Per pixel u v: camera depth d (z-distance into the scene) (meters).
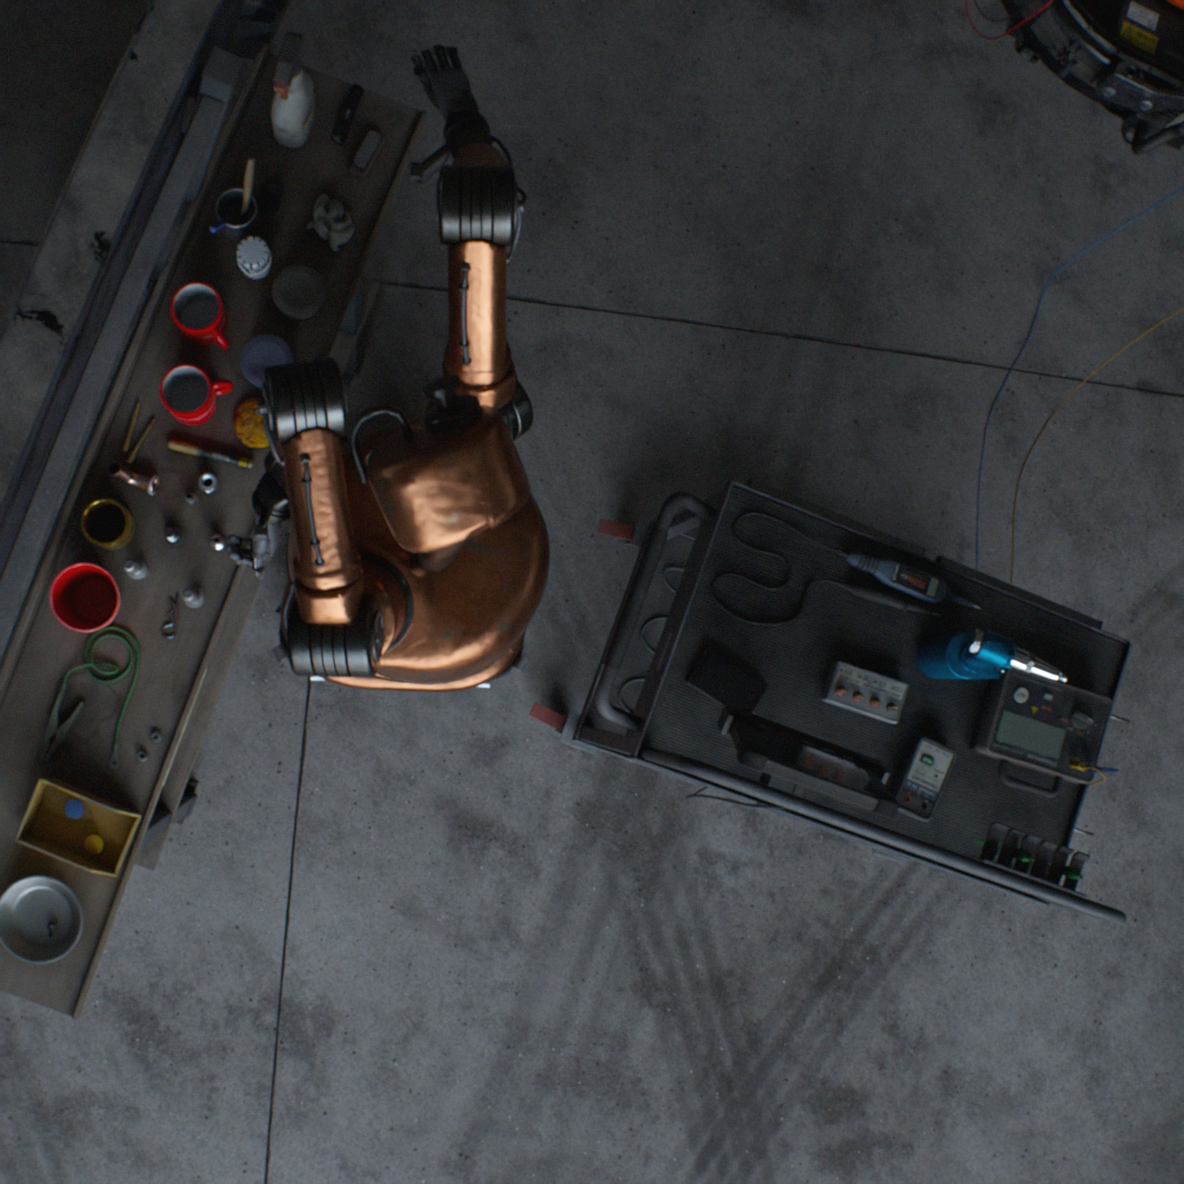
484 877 3.118
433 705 3.126
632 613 2.311
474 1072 3.086
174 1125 2.980
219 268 2.264
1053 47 2.599
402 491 1.364
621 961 3.152
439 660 2.006
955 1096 3.250
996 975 3.284
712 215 3.296
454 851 3.112
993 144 3.421
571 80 3.266
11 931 2.129
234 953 3.025
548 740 3.159
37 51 3.081
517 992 3.112
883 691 2.364
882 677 2.364
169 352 2.244
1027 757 2.361
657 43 3.304
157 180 1.991
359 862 3.079
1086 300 3.431
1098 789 3.353
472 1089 3.083
